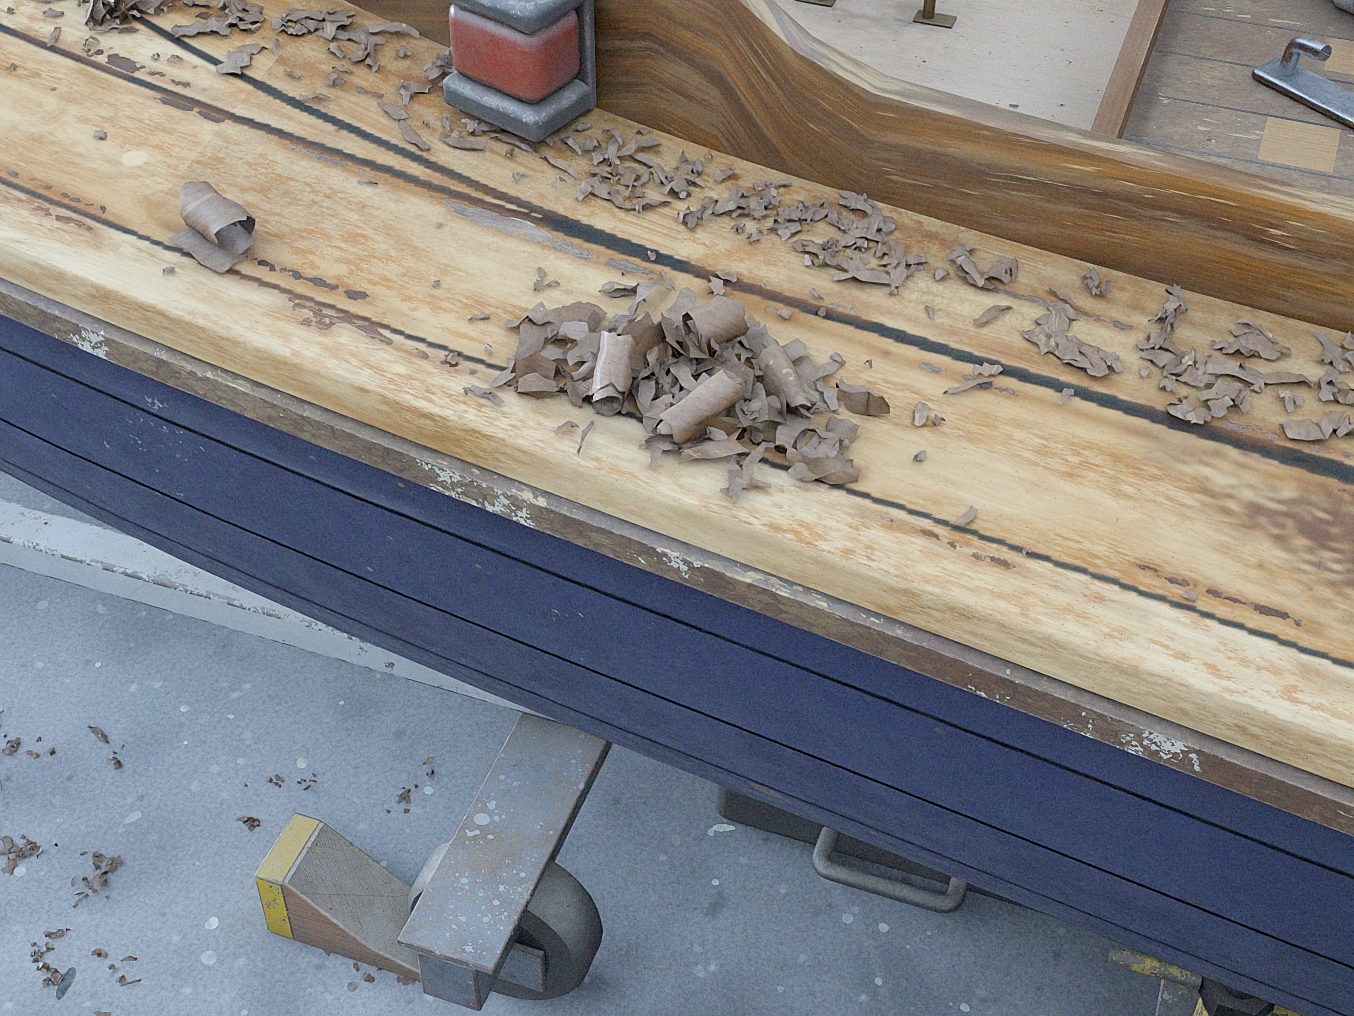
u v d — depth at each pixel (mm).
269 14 864
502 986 1553
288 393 736
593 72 795
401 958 1569
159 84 830
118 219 770
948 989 1576
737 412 678
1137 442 679
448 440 703
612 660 808
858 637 666
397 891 1607
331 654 1604
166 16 864
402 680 1822
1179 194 706
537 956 1477
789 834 1674
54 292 765
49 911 1628
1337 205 690
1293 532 649
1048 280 737
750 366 708
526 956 1483
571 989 1521
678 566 687
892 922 1623
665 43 773
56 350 837
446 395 701
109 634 1864
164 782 1730
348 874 1585
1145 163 707
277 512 850
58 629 1869
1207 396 689
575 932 1476
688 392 687
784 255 749
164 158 796
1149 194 712
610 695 848
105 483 942
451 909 1426
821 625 671
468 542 786
